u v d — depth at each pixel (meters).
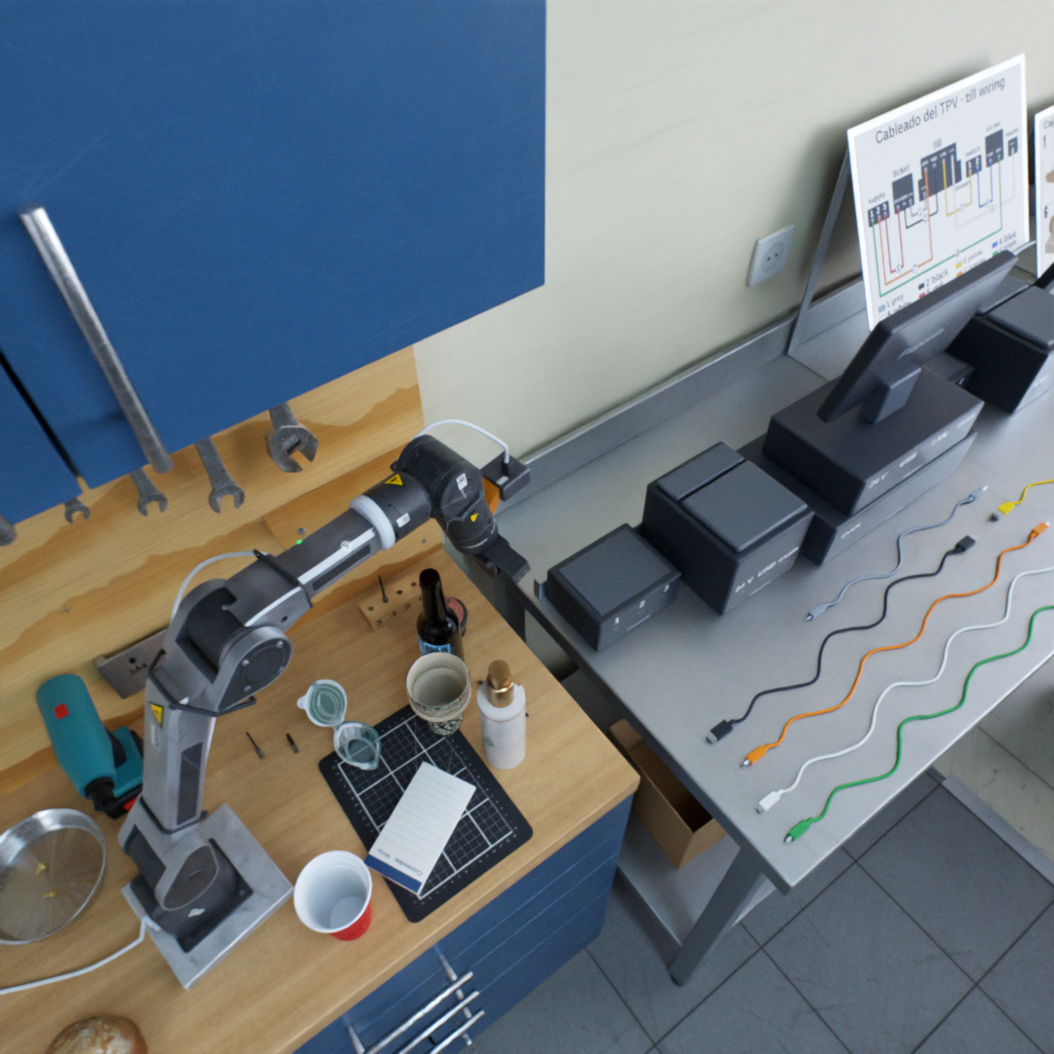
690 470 1.142
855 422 1.154
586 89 0.913
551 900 1.152
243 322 0.504
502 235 0.583
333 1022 0.889
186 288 0.468
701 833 1.445
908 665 1.086
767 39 1.030
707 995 1.632
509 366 1.134
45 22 0.354
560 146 0.943
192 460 0.866
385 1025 1.038
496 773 1.012
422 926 0.902
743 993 1.631
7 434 0.460
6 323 0.422
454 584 1.202
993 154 1.356
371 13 0.432
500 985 1.329
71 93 0.376
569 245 1.053
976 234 1.387
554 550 1.236
